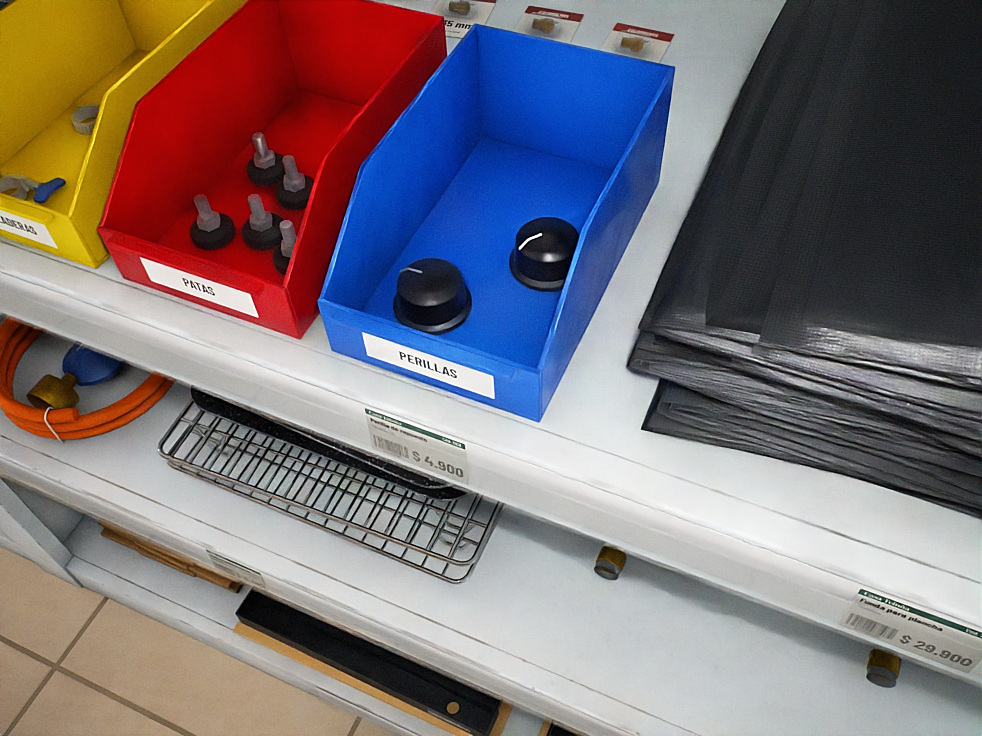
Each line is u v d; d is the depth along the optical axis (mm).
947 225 373
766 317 368
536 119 571
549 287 512
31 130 617
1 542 1259
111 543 1213
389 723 1064
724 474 440
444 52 560
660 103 496
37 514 1155
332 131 612
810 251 382
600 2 701
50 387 888
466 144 579
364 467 765
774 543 417
